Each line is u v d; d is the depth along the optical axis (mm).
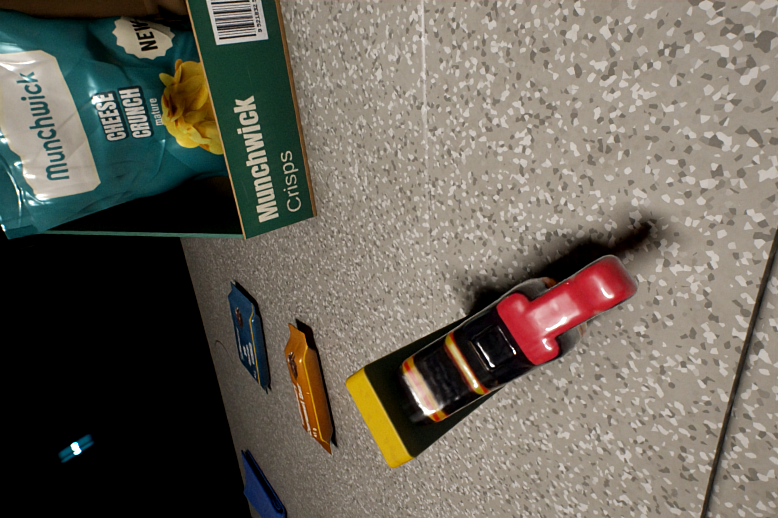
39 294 2555
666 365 194
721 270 168
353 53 278
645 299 191
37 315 2579
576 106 187
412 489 395
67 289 2620
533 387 253
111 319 2175
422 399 193
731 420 183
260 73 321
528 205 218
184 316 2407
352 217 334
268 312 525
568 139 194
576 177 196
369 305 355
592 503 248
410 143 265
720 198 161
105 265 2133
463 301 273
